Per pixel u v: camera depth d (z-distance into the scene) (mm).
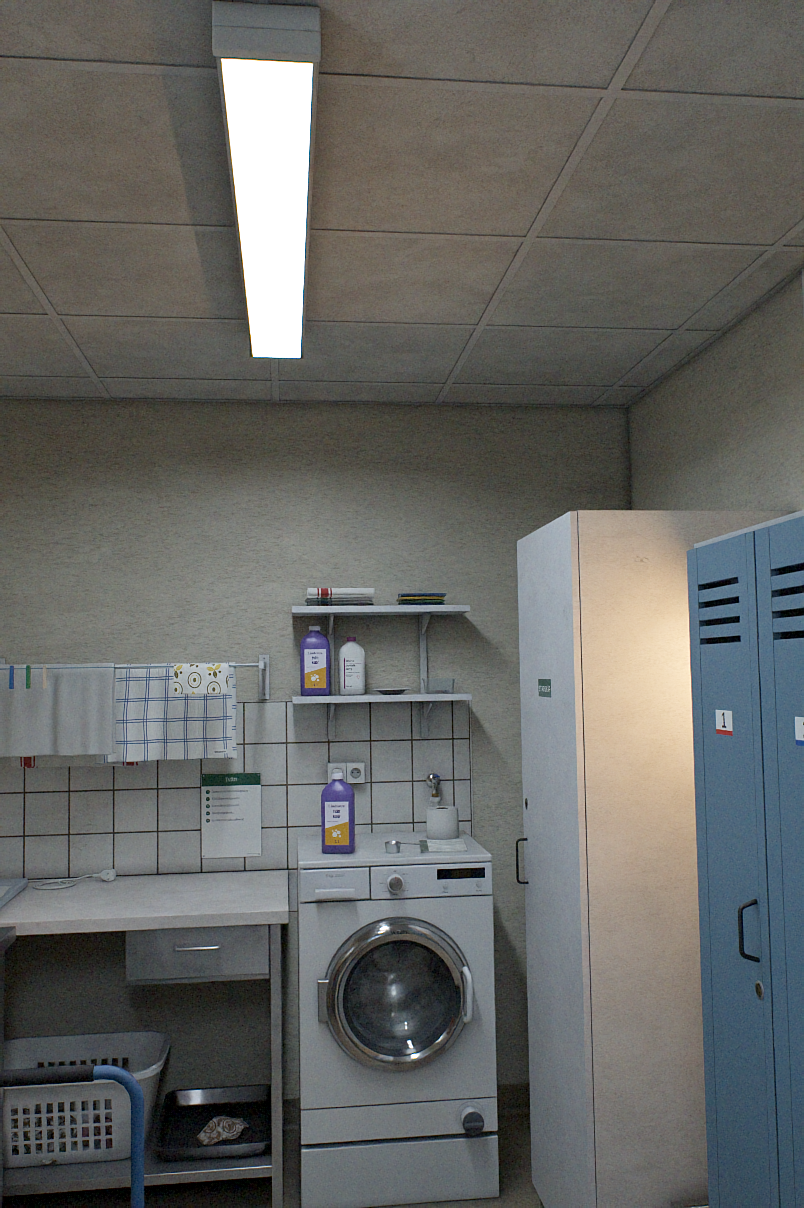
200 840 3602
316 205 2170
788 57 1668
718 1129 1908
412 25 1569
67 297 2674
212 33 1495
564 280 2613
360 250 2406
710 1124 1942
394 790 3693
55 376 3375
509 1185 3154
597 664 2528
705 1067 1963
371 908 3094
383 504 3760
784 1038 1648
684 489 3352
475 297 2723
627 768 2520
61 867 3540
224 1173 2997
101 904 3125
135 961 2973
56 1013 3509
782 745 1648
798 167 2038
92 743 3251
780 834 1656
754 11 1549
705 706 1951
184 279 2565
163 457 3676
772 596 1681
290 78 1572
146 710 3367
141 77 1694
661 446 3553
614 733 2522
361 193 2119
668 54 1654
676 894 2513
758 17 1563
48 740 3244
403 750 3707
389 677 3720
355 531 3741
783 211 2235
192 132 1869
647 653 2545
